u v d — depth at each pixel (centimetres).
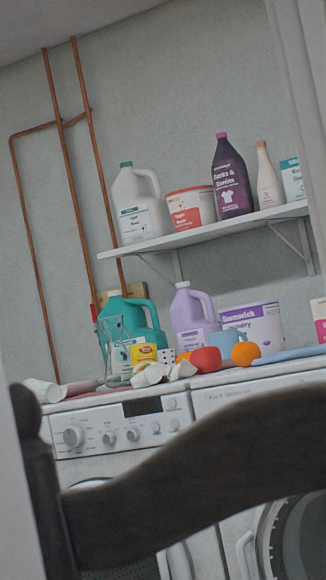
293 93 177.3
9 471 100.8
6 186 457.4
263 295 398.1
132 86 420.8
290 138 387.7
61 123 435.0
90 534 109.6
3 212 459.3
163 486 106.3
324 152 175.3
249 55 393.6
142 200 394.9
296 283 390.8
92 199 434.8
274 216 366.4
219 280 407.3
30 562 100.8
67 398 360.6
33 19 397.9
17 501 100.9
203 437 104.9
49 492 109.6
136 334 383.7
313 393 103.5
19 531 100.5
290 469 104.2
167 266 418.8
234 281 404.0
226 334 344.5
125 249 390.6
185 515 106.1
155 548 107.4
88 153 434.1
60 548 109.9
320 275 385.7
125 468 327.6
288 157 388.7
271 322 359.4
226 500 105.2
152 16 413.7
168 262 418.4
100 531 109.1
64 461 339.6
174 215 386.9
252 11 391.6
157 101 415.4
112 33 423.7
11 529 99.8
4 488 100.1
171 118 412.8
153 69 415.2
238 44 395.6
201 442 105.0
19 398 109.3
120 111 424.6
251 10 391.8
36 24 404.4
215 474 105.1
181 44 408.0
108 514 108.5
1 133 456.6
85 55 431.2
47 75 435.3
